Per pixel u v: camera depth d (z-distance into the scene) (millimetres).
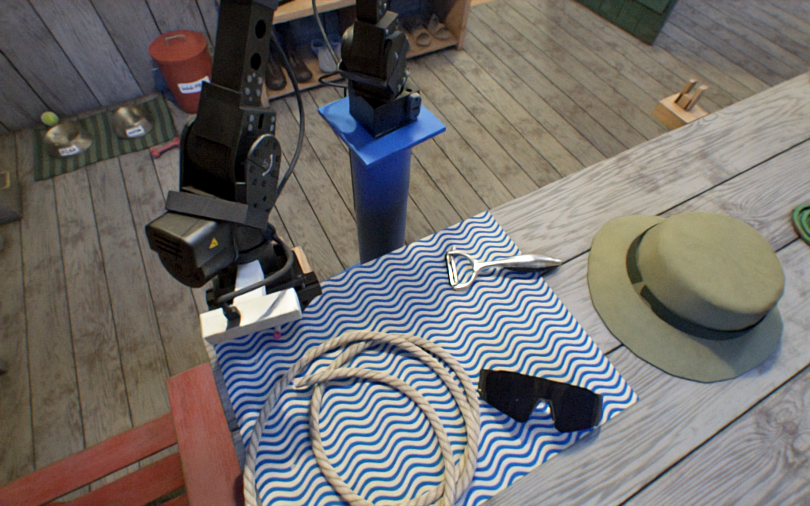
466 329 563
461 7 2281
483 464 475
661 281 527
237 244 444
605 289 585
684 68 2418
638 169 734
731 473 477
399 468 471
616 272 587
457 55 2436
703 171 735
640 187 711
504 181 1911
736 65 2446
